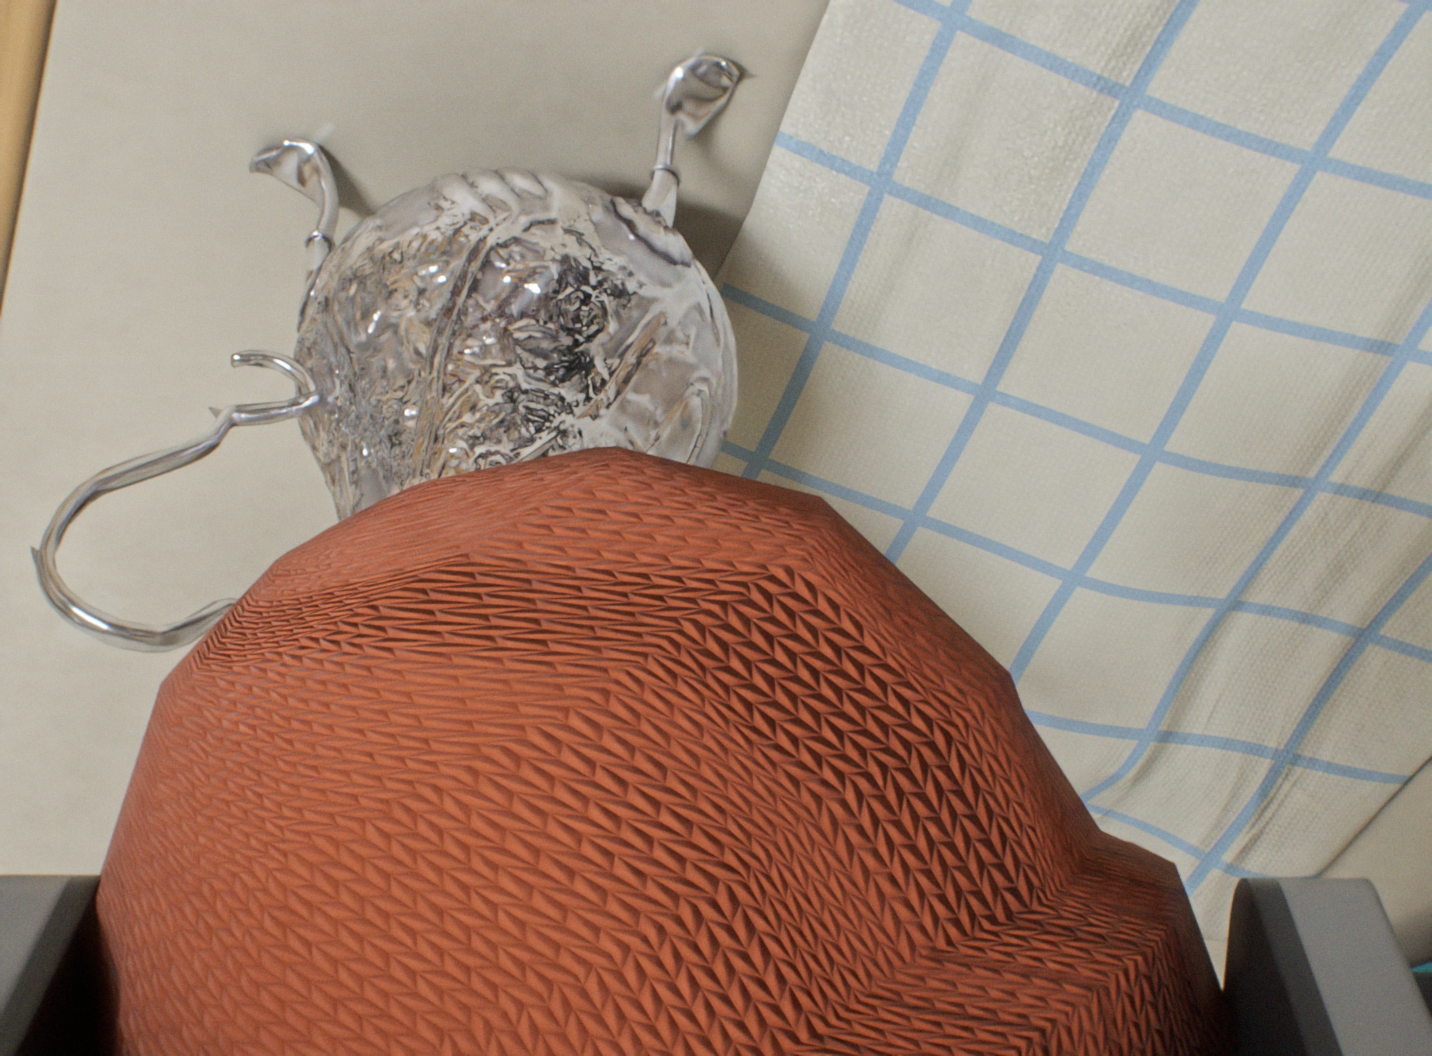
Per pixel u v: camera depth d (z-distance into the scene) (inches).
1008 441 16.66
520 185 13.87
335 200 15.17
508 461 13.06
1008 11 14.22
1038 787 5.08
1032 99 14.67
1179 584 17.26
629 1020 4.45
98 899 5.01
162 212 15.82
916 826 4.83
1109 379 16.18
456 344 13.38
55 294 16.37
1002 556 17.29
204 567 18.20
